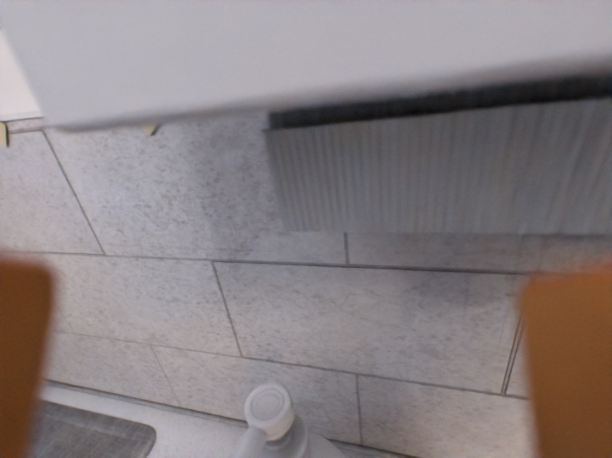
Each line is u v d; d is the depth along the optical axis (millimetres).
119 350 313
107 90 51
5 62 184
